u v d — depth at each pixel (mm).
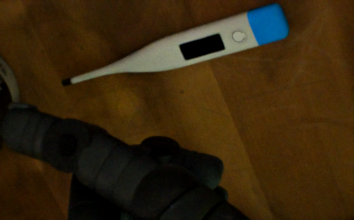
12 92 426
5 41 423
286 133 411
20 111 253
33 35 417
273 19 367
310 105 399
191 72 405
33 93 437
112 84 421
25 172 470
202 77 405
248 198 439
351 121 398
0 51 427
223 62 398
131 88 419
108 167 235
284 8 374
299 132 409
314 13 372
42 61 424
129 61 401
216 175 276
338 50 379
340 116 398
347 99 392
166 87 414
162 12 391
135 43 404
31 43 420
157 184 227
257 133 415
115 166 234
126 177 232
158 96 418
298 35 380
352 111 394
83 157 239
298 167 420
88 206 243
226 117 415
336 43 377
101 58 414
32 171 468
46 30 413
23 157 464
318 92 393
